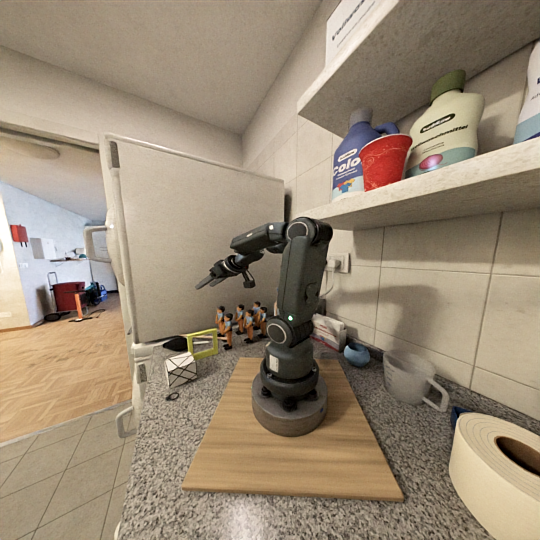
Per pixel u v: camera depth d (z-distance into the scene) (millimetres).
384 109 385
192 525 191
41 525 624
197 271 629
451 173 192
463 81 257
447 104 254
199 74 823
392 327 475
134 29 659
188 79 847
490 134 308
